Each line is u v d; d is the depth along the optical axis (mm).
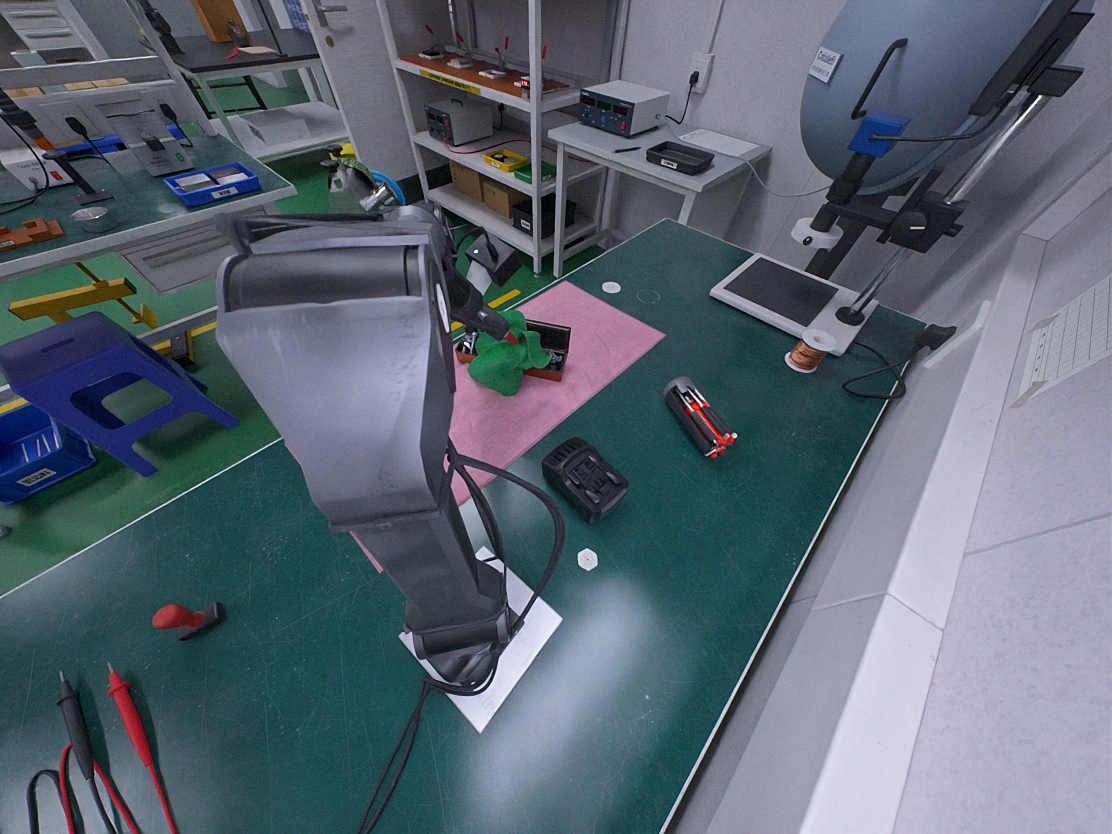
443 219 377
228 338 134
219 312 136
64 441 1316
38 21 3461
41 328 1829
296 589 468
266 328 136
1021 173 1163
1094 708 170
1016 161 1157
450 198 2508
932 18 758
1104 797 149
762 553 513
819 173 1494
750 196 1708
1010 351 451
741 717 414
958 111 821
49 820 345
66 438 1337
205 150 1328
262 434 1493
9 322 1848
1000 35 735
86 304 1473
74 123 1144
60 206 1047
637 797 364
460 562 230
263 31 2981
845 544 391
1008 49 745
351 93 2088
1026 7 712
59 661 417
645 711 405
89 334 1168
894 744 226
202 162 1264
